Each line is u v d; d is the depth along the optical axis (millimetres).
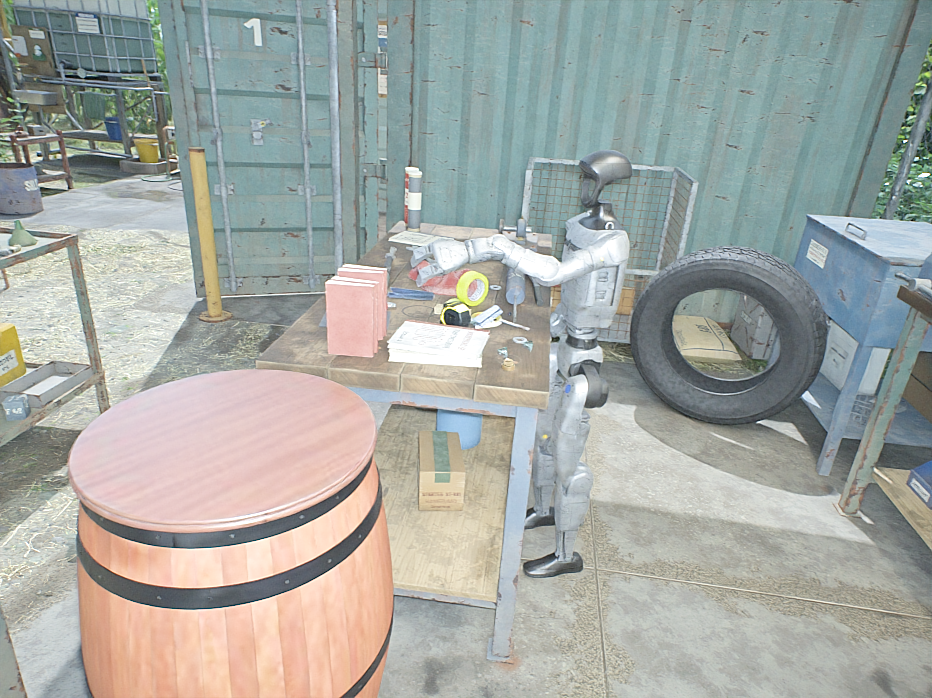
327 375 1479
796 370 2757
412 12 3788
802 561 2247
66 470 2489
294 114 3978
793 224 4027
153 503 970
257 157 3982
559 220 4092
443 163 4135
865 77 3641
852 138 3768
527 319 1825
